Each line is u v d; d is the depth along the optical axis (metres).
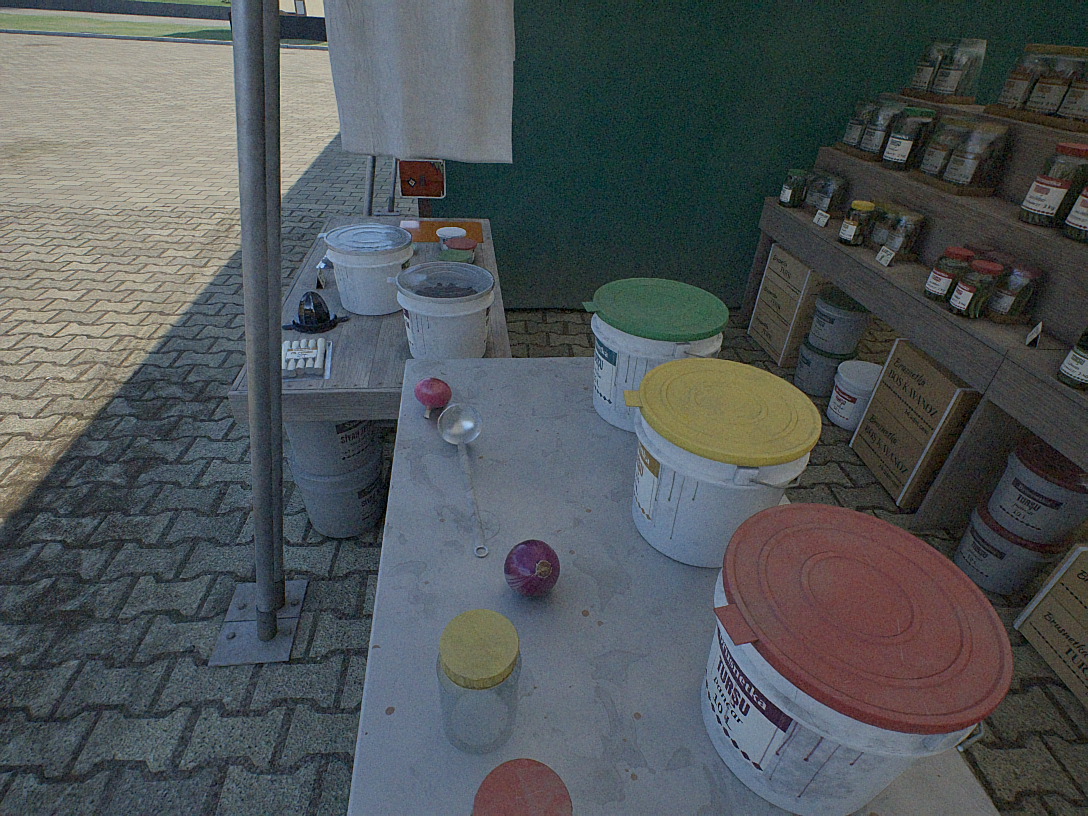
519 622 0.805
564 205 3.167
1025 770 1.464
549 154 3.003
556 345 3.170
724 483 0.780
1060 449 1.589
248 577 1.818
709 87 2.902
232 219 4.584
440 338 1.635
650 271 3.434
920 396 2.138
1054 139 2.030
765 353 3.223
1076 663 1.631
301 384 1.588
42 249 3.872
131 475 2.161
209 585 1.785
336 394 1.573
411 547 0.905
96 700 1.480
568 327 3.356
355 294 1.907
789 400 0.866
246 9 0.839
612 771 0.654
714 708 0.661
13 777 1.332
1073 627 1.640
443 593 0.838
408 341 1.820
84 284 3.467
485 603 0.828
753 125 3.034
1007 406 1.740
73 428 2.363
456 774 0.643
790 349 3.041
